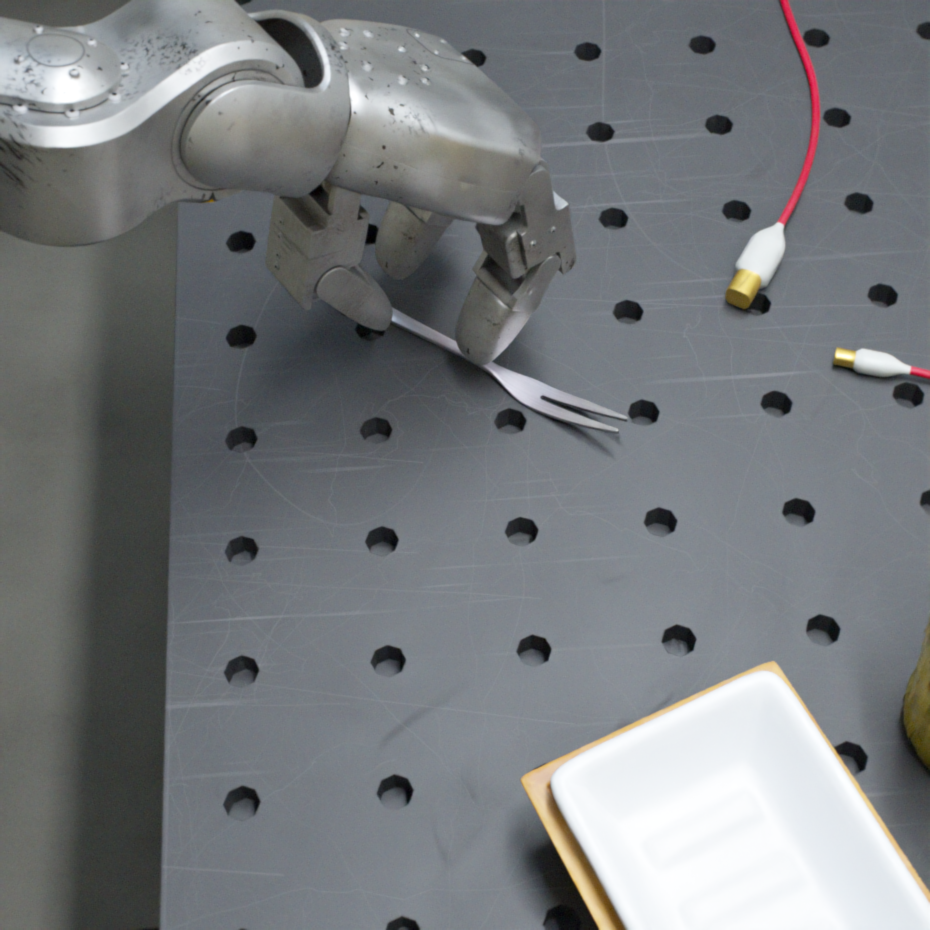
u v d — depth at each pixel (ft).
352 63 1.738
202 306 2.230
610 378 2.162
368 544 2.059
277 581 2.009
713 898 1.715
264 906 1.799
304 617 1.983
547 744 1.895
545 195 1.903
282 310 2.225
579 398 2.125
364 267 2.262
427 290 2.241
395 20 2.513
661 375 2.164
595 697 1.925
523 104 2.419
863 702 1.919
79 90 1.509
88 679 4.706
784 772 1.754
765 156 2.362
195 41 1.572
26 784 4.542
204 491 2.076
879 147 2.370
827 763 1.706
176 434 2.122
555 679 1.937
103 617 4.809
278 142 1.640
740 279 2.194
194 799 1.864
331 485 2.080
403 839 1.837
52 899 4.373
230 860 1.826
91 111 1.517
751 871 1.733
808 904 1.721
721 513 2.054
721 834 1.753
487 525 2.047
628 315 2.257
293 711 1.919
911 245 2.275
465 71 1.879
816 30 2.499
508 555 2.025
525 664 1.948
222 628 1.976
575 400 2.124
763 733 1.770
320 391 2.155
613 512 2.056
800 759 1.731
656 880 1.733
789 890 1.726
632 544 2.031
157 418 5.172
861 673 1.938
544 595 1.995
